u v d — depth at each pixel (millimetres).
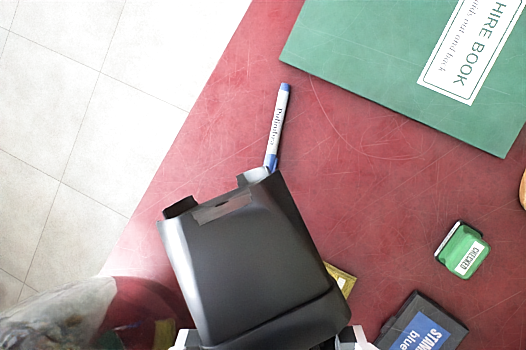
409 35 464
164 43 1501
